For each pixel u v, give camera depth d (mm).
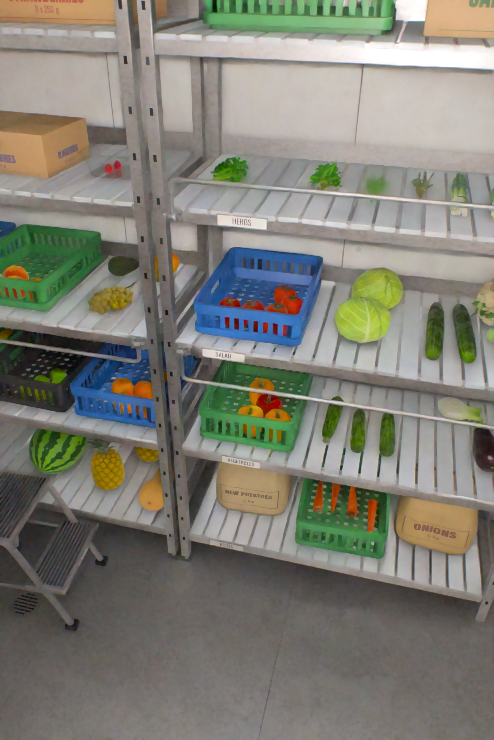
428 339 1598
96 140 1903
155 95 1301
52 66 1825
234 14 1265
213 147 1795
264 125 1765
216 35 1208
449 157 1673
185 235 2025
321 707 1763
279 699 1782
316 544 2024
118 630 1960
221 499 2153
